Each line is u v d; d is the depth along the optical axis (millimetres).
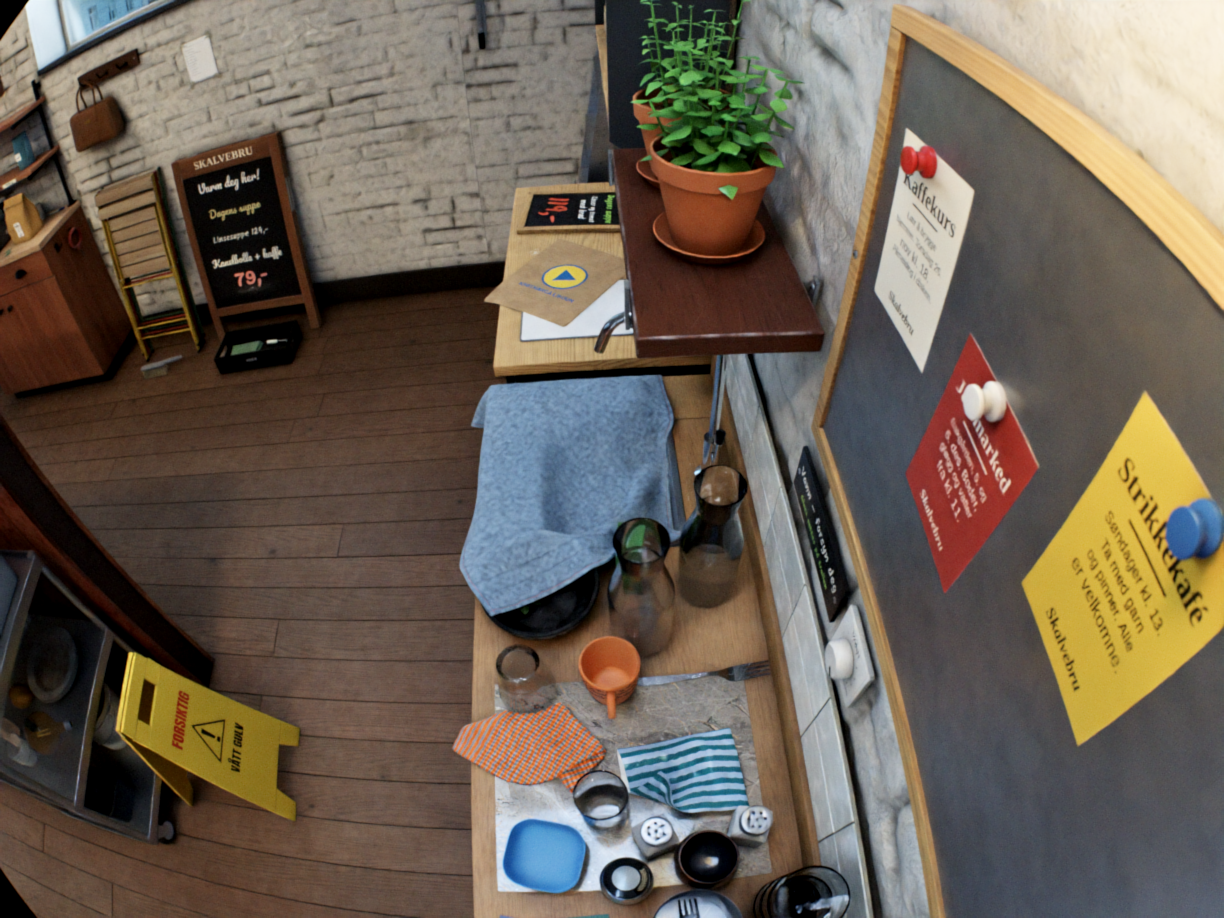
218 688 1785
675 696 934
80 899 1174
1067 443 291
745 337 679
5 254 2053
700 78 756
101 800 1323
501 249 2969
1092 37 218
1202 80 156
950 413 419
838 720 692
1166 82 183
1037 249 297
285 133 2364
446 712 1795
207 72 2041
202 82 2074
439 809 1601
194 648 1745
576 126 2541
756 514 1063
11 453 1002
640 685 944
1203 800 164
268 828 1505
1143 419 229
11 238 2068
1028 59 283
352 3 1982
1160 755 200
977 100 321
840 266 655
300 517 2238
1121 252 230
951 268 395
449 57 2240
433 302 3036
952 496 423
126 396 2697
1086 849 238
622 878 677
